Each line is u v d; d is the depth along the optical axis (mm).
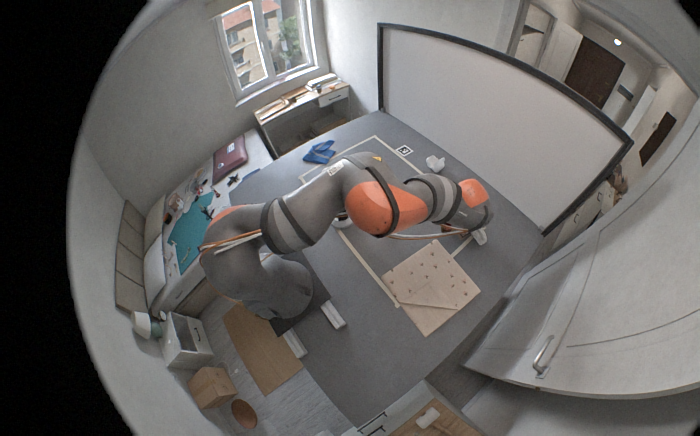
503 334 1174
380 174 424
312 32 1587
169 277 946
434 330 748
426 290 821
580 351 463
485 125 930
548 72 2096
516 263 915
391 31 901
